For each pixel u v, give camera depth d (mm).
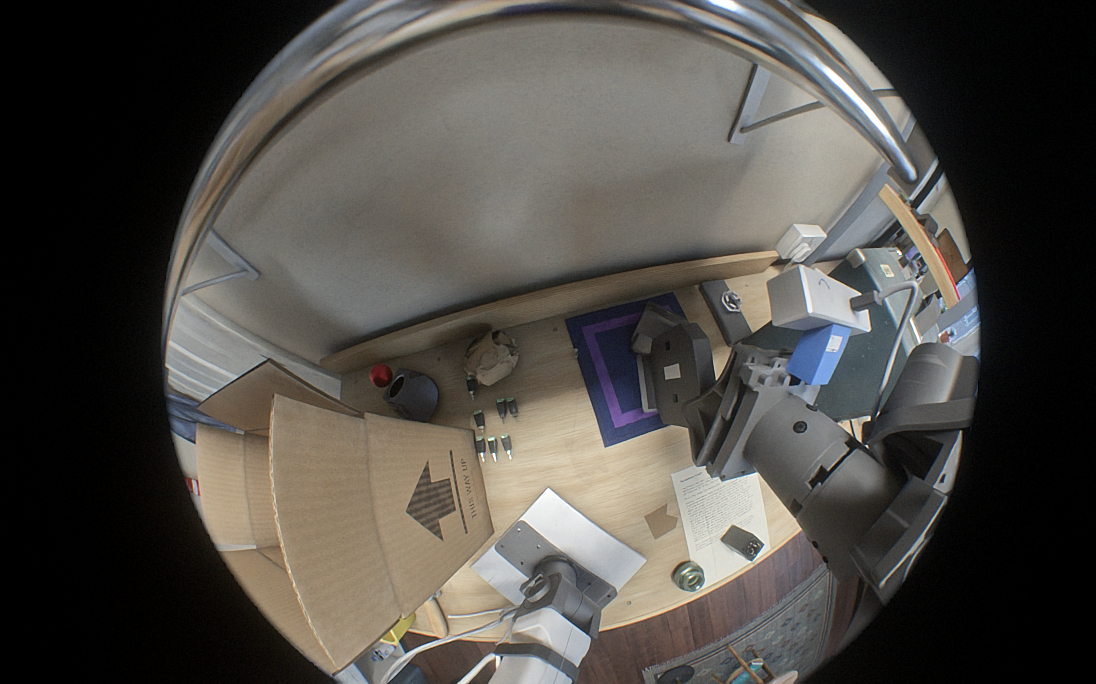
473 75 113
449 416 377
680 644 635
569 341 427
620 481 333
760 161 230
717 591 776
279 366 78
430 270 302
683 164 238
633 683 508
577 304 429
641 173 246
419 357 421
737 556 260
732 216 339
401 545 126
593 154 214
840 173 225
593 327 435
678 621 720
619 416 372
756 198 301
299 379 93
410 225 227
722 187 277
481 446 346
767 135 188
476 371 346
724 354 408
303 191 124
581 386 395
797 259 402
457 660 578
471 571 271
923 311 82
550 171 224
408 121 128
